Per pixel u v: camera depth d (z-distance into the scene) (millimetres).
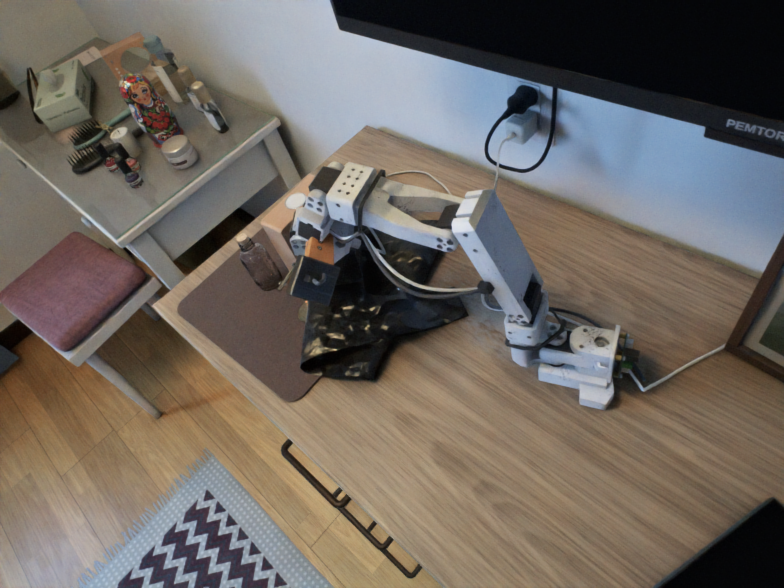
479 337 704
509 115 706
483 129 846
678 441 574
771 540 496
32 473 1754
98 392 1893
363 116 1063
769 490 529
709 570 493
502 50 529
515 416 630
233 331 801
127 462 1697
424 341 719
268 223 741
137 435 1749
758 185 600
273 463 1581
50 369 2012
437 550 563
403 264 777
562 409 622
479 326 714
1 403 1966
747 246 665
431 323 723
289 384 723
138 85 1212
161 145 1317
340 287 749
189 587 1423
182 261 2114
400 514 593
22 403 1943
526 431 616
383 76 929
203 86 1229
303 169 1462
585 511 554
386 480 619
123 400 1847
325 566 1380
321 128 1222
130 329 2042
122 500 1622
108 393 1880
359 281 797
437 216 852
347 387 704
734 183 618
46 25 1774
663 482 554
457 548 560
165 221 1231
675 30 405
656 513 538
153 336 1994
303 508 1482
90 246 1624
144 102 1233
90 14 1790
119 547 1536
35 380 1996
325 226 562
